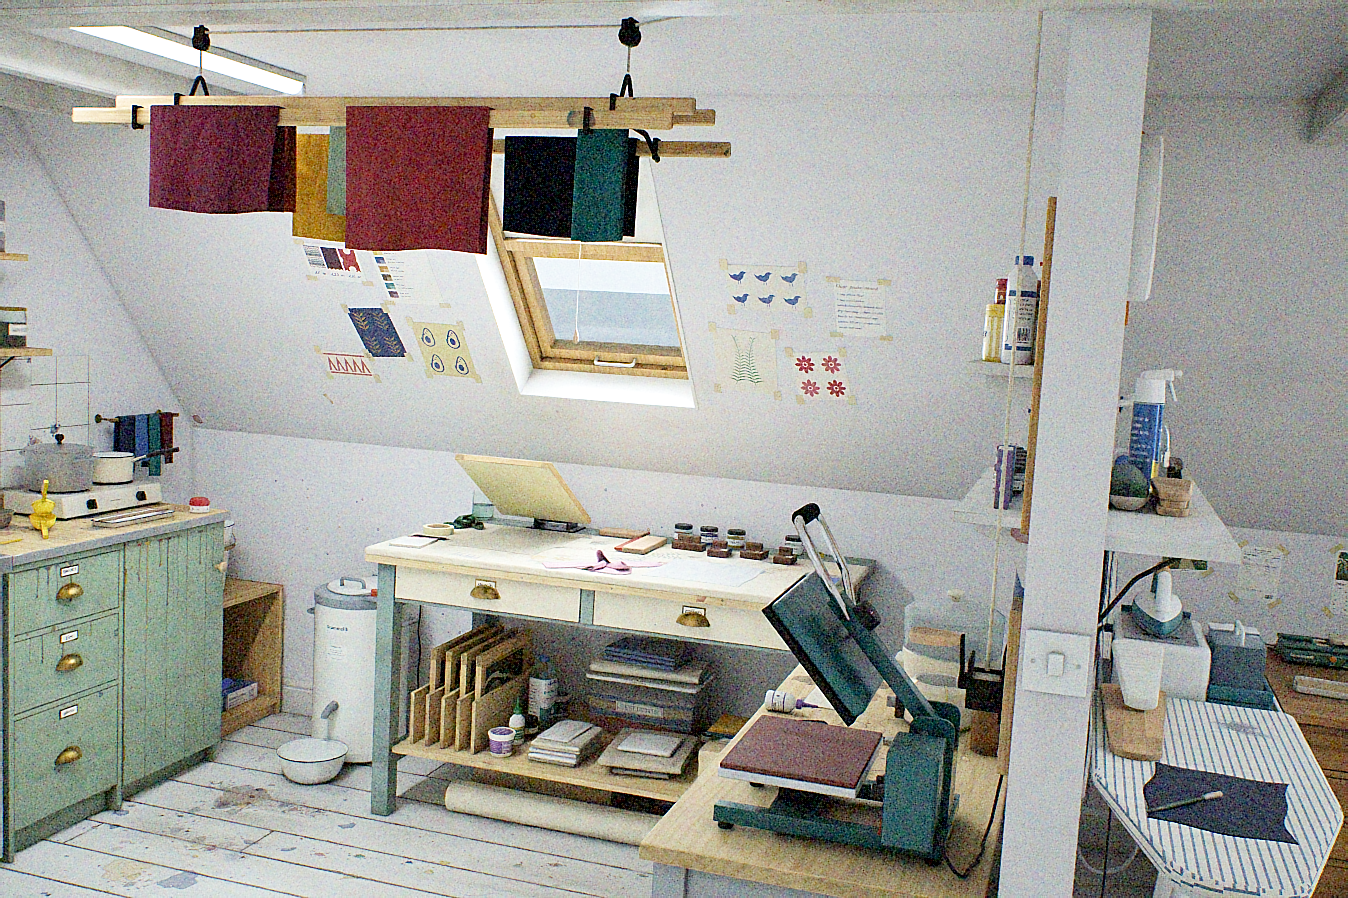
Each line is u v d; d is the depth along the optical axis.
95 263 4.592
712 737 3.984
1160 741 2.428
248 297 4.519
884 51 2.749
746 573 3.974
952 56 2.761
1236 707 2.739
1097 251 1.718
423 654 4.938
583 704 4.698
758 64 2.970
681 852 2.146
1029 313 2.356
